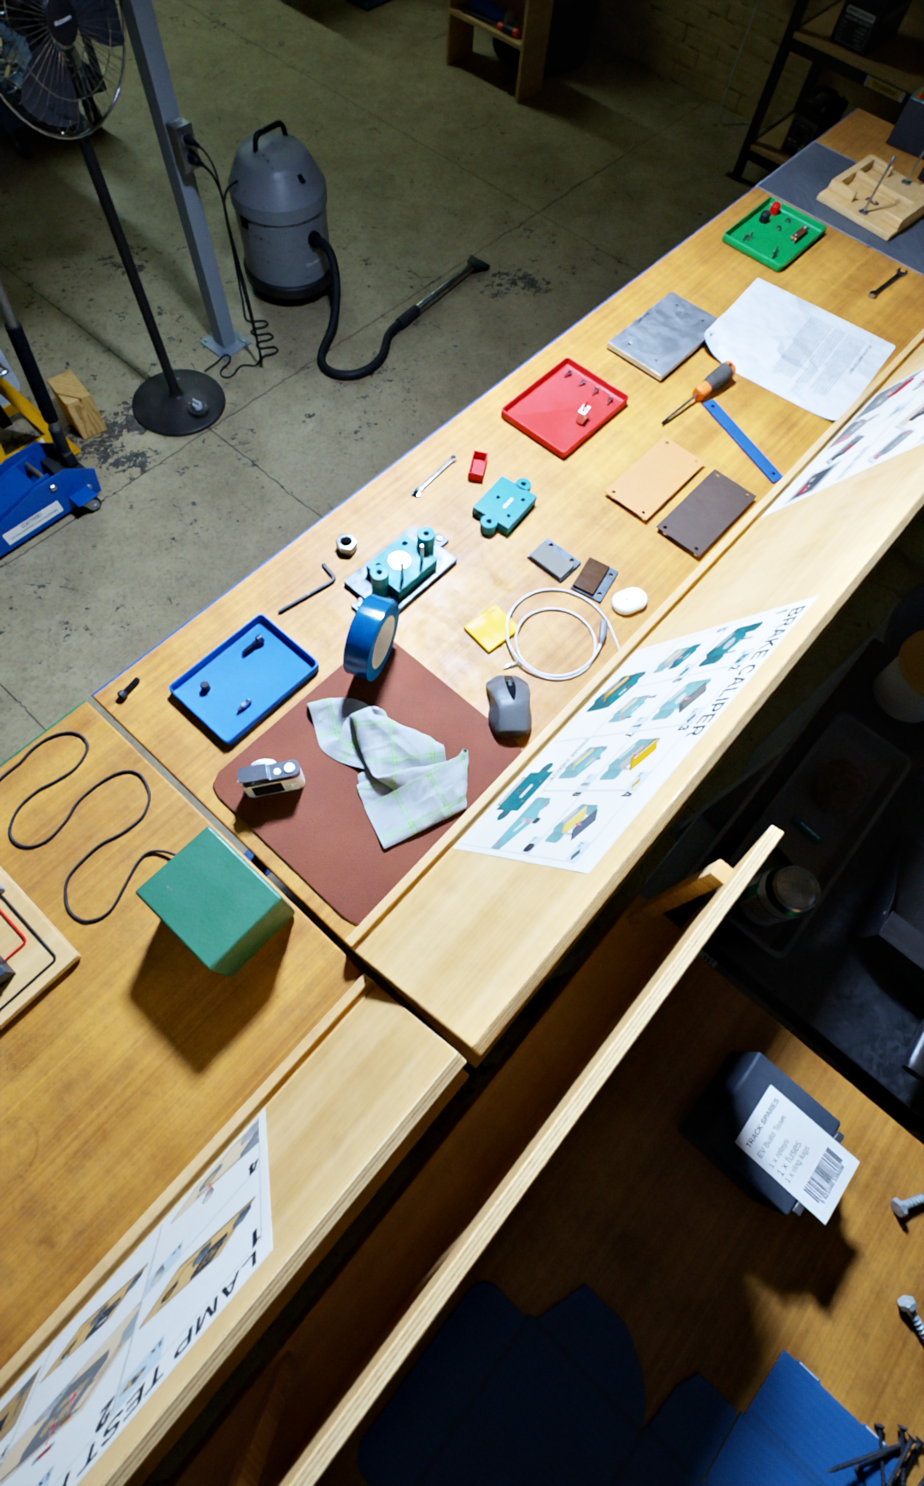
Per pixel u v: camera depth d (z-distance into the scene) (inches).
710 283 54.19
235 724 37.08
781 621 28.75
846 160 62.04
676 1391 27.09
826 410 49.28
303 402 95.20
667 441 46.78
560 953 21.25
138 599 81.34
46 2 55.61
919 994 34.97
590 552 43.15
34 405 92.15
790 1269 28.99
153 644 79.11
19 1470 19.00
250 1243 19.28
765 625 29.55
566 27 125.57
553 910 22.84
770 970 35.32
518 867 27.26
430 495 44.19
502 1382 26.89
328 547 42.13
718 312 52.88
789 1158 27.93
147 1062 30.62
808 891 32.05
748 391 49.66
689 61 130.16
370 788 35.74
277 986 32.17
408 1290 26.99
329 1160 19.73
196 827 34.88
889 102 115.70
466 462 45.46
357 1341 26.28
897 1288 28.95
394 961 28.19
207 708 37.35
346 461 91.50
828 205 58.94
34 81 58.79
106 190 69.86
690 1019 32.66
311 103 123.78
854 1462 26.00
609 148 123.69
